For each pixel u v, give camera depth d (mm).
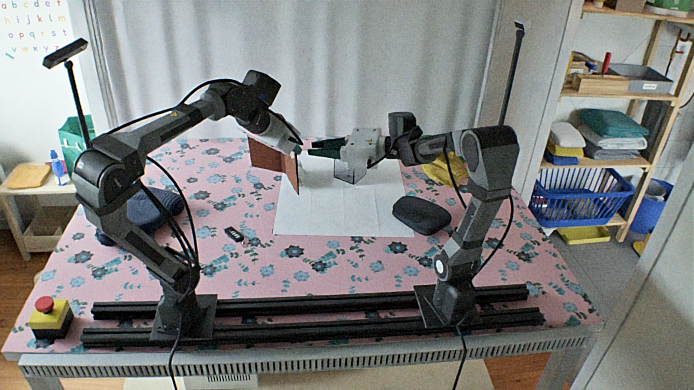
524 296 1127
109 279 1133
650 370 1409
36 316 953
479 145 790
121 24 1486
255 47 1583
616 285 2499
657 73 2394
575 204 2752
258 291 1128
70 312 1011
